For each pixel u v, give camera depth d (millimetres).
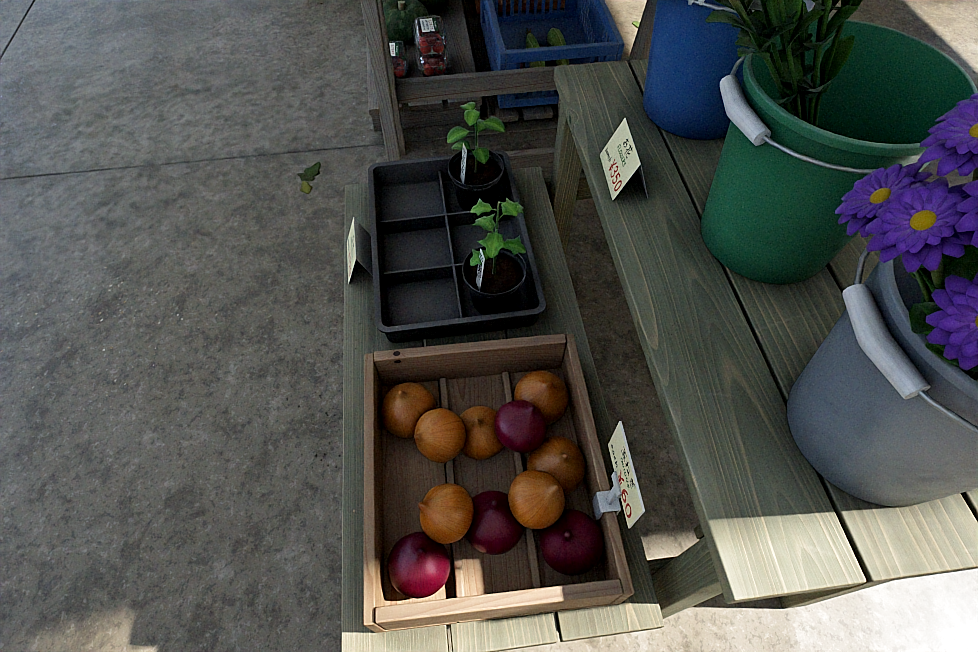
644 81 830
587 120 783
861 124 588
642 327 597
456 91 1378
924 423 377
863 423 425
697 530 536
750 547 475
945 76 507
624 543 660
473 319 774
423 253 900
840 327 446
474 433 672
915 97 536
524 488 603
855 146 446
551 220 940
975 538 477
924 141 253
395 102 1351
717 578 504
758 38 441
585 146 754
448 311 838
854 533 480
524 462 705
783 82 489
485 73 1358
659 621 615
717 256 639
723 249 624
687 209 689
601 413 750
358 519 679
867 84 566
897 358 356
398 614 551
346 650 604
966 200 230
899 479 437
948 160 240
